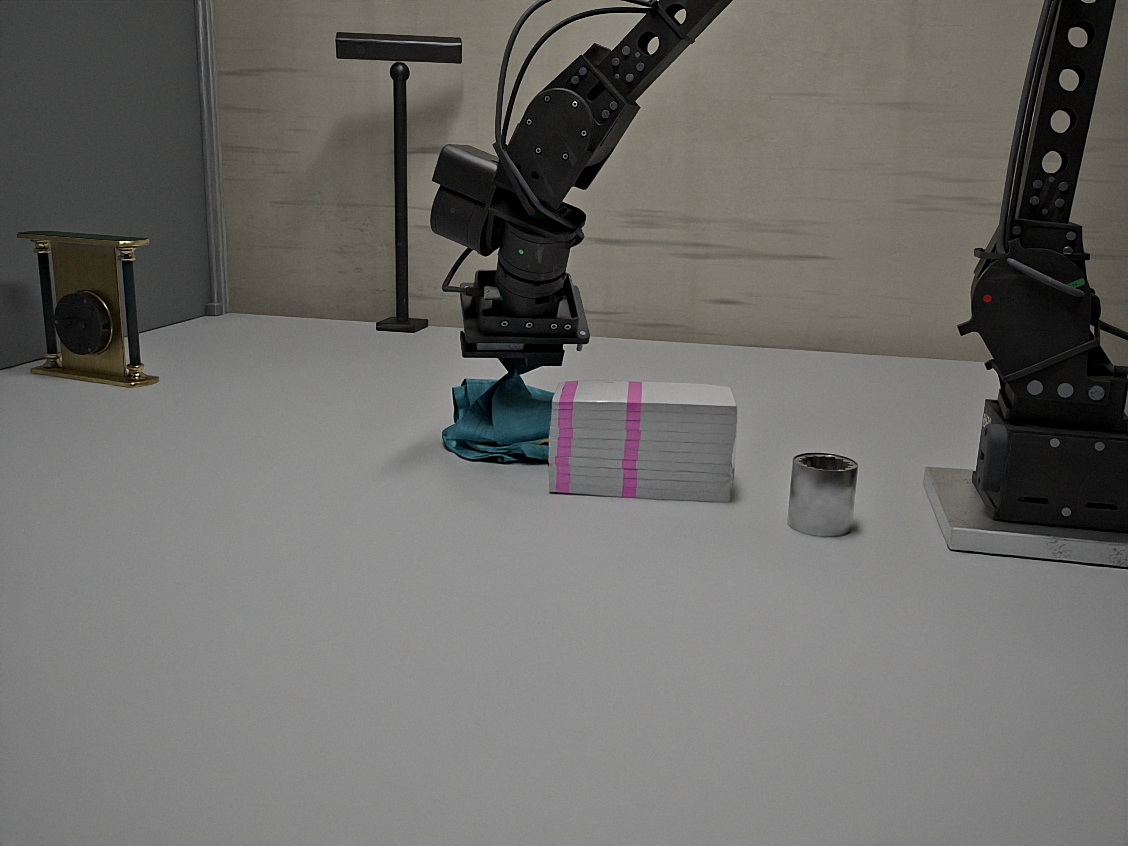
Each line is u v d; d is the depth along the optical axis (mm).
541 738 468
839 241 1453
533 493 803
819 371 1300
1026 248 693
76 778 428
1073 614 614
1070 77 1338
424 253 1597
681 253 1507
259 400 1068
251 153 1623
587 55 762
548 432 884
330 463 863
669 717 488
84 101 1274
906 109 1392
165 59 1429
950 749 469
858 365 1346
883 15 1371
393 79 1424
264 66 1584
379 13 1524
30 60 1179
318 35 1553
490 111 1521
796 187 1448
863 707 503
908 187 1415
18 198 1178
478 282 877
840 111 1411
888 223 1432
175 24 1445
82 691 496
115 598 597
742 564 675
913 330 1459
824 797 431
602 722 482
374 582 630
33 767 435
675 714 491
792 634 578
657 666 537
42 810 407
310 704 490
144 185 1406
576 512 763
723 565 672
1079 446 695
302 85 1577
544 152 772
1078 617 610
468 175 810
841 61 1396
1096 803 432
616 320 1553
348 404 1063
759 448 947
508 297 849
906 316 1456
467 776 438
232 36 1584
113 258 1097
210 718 476
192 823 402
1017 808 427
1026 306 695
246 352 1312
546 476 846
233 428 960
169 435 931
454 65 1517
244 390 1109
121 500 760
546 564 665
